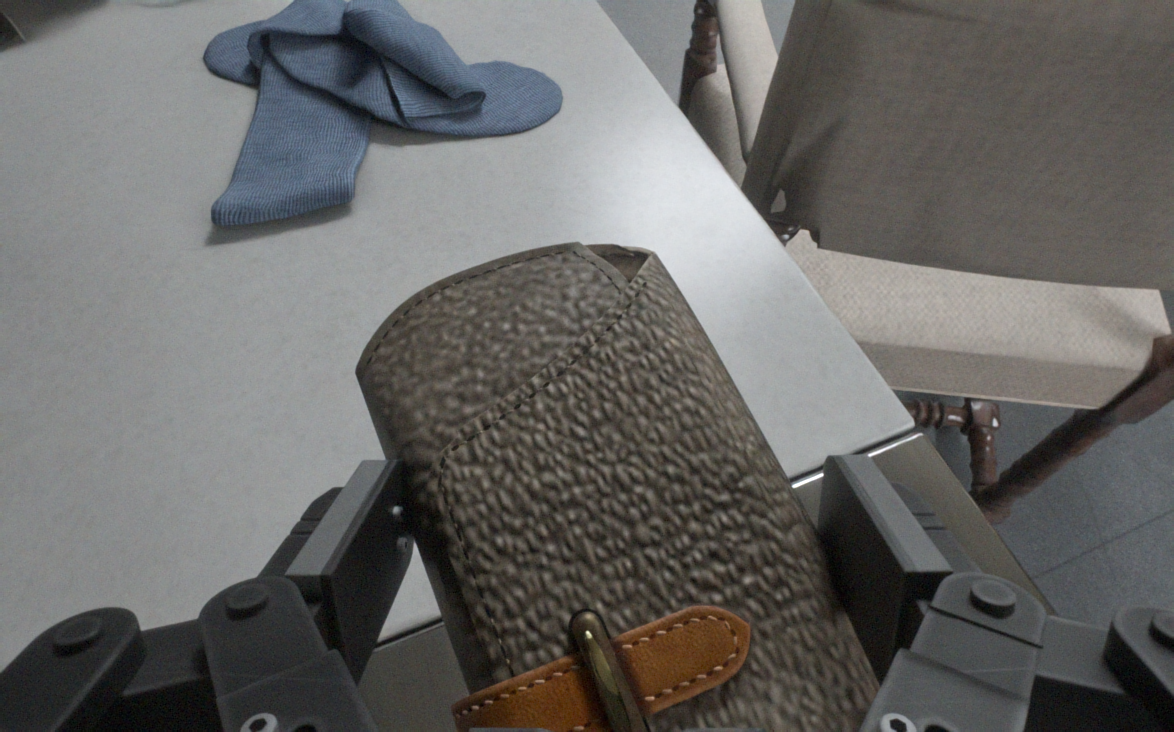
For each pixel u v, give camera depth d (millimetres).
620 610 118
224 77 446
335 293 349
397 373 140
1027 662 77
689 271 360
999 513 1138
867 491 114
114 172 396
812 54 462
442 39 437
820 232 619
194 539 278
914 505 117
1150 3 397
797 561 122
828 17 434
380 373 142
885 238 609
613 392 133
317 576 97
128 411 310
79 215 377
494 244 368
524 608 118
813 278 833
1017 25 412
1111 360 803
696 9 1005
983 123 479
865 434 309
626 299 143
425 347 143
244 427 307
